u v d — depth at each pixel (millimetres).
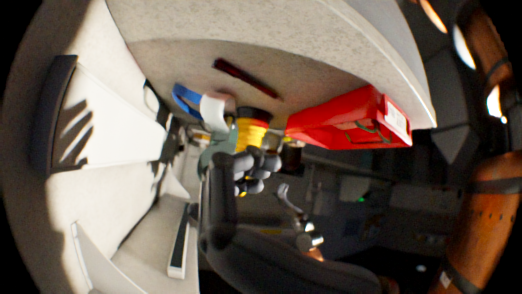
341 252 2420
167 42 172
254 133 414
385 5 169
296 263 50
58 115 56
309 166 2145
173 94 344
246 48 180
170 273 231
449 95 538
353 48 134
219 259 54
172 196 792
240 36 158
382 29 133
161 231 405
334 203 2148
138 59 212
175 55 206
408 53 167
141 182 413
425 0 148
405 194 2723
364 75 172
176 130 853
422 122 217
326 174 2258
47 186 58
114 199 240
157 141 402
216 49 188
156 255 283
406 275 1408
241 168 92
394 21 169
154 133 360
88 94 92
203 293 1204
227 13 124
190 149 1653
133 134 236
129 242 279
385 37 133
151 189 535
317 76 210
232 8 116
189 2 106
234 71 229
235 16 127
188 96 289
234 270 50
